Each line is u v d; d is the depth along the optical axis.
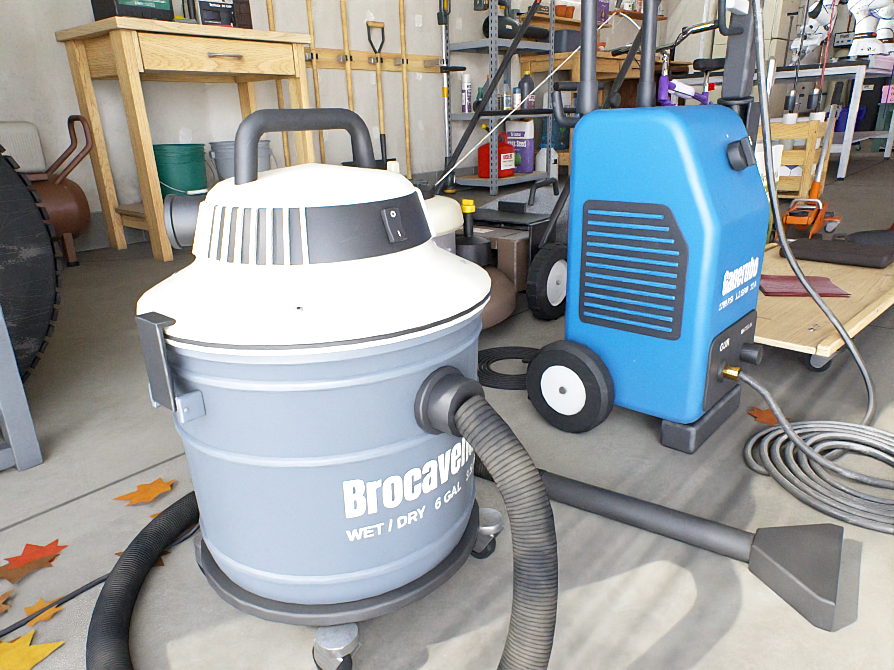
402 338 0.525
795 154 3.331
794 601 0.690
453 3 4.153
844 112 6.459
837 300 1.453
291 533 0.581
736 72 1.012
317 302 0.524
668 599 0.712
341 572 0.599
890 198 3.455
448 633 0.674
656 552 0.786
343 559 0.594
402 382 0.553
